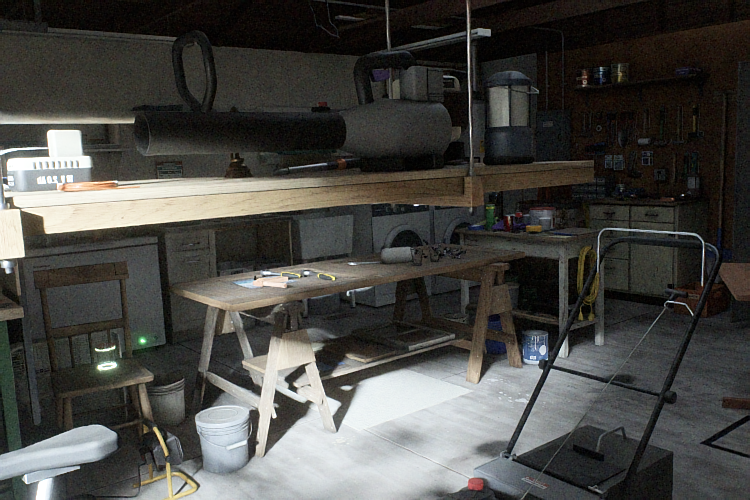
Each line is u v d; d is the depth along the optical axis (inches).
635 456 82.86
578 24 268.10
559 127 271.38
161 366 187.03
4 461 45.95
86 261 189.52
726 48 223.02
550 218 190.75
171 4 177.57
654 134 245.43
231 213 43.85
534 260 228.66
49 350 125.02
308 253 233.54
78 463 47.41
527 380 163.71
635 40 246.72
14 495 98.43
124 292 131.65
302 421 143.90
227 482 117.95
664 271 226.82
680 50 234.55
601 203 242.98
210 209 42.94
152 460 112.98
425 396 155.66
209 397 160.87
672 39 236.24
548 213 193.59
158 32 220.60
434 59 297.45
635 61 247.83
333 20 236.63
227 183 43.52
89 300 190.92
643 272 232.74
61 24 202.51
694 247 95.09
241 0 213.60
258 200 44.97
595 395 152.04
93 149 198.96
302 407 151.98
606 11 258.20
